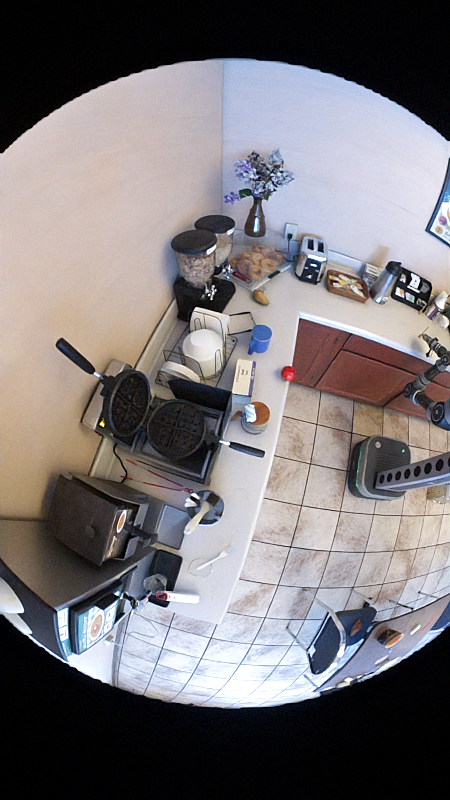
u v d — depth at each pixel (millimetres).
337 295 1227
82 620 168
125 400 610
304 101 415
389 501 1496
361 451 1522
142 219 595
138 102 209
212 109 511
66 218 328
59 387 491
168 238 801
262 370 984
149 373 965
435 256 957
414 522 1374
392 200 808
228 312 1131
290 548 1379
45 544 304
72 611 161
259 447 838
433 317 1164
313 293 1221
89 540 356
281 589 1219
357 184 827
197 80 237
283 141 730
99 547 352
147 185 526
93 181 332
